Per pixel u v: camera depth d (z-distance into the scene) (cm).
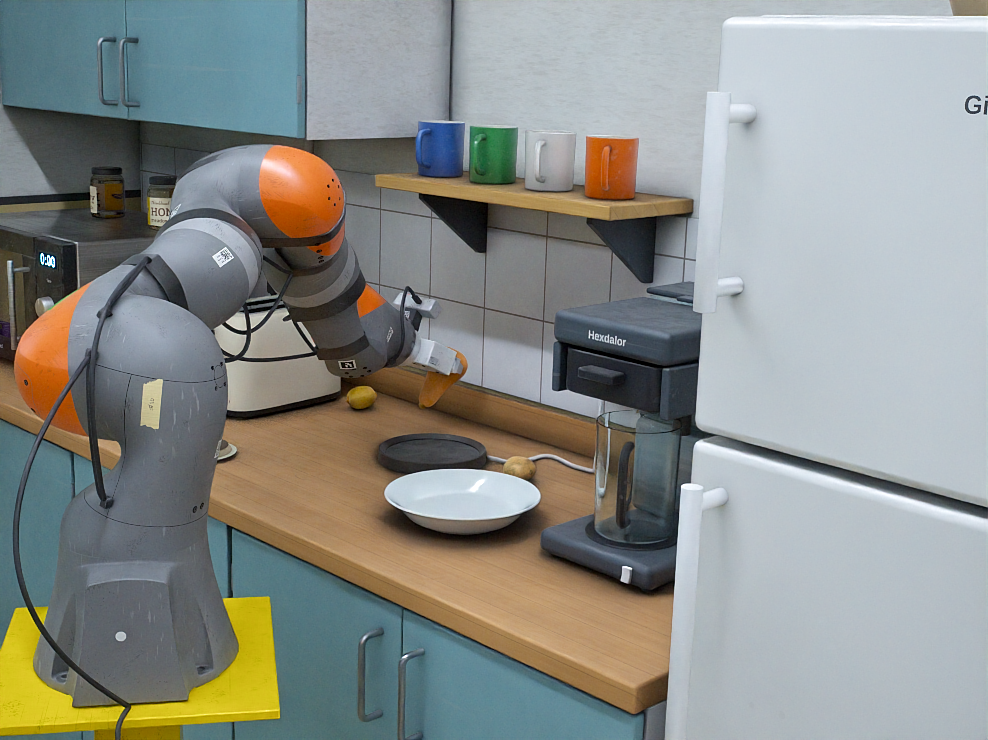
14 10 292.0
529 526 199.5
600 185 207.3
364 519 200.2
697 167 212.0
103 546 154.7
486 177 225.3
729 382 135.2
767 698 137.2
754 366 132.8
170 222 174.1
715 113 124.8
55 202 316.8
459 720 173.7
